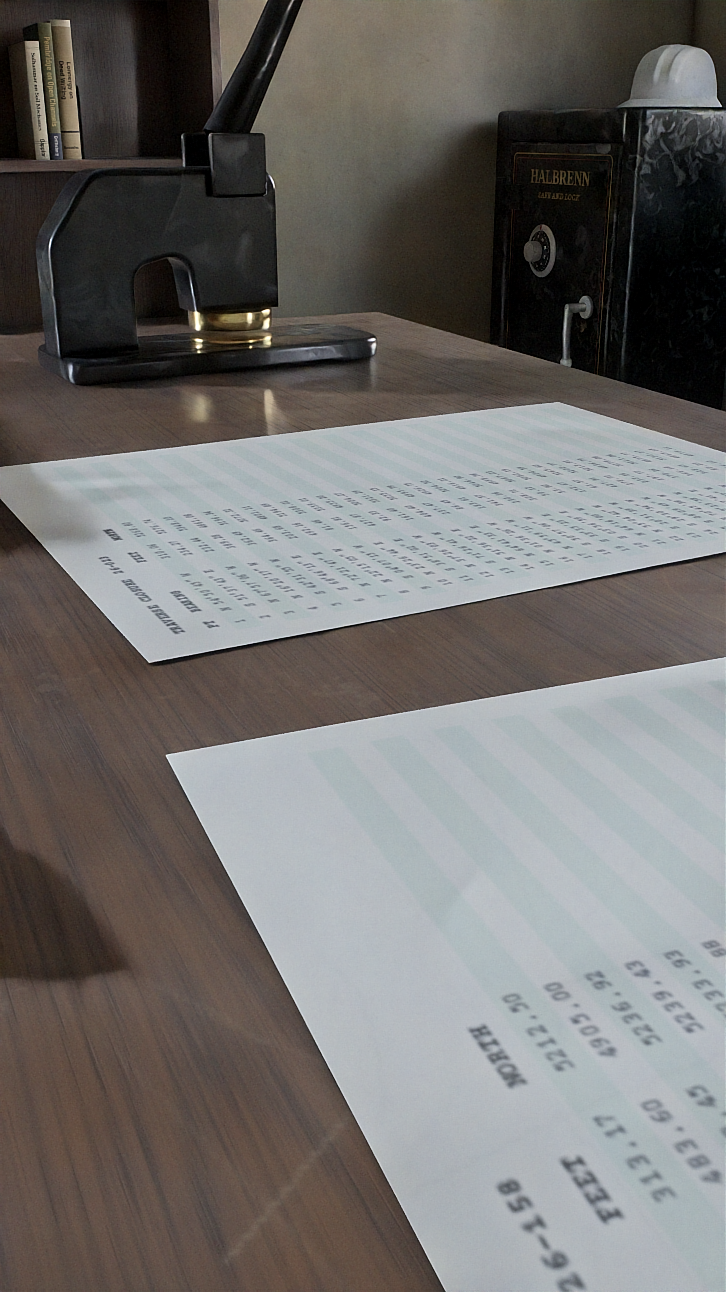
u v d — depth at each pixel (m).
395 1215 0.151
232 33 2.861
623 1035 0.181
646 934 0.203
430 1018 0.184
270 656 0.313
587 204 2.854
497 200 3.157
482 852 0.226
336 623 0.333
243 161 0.661
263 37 0.660
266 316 0.701
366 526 0.414
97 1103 0.169
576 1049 0.178
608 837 0.231
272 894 0.214
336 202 3.103
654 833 0.232
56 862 0.225
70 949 0.201
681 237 2.774
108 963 0.197
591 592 0.356
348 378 0.666
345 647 0.318
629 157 2.689
